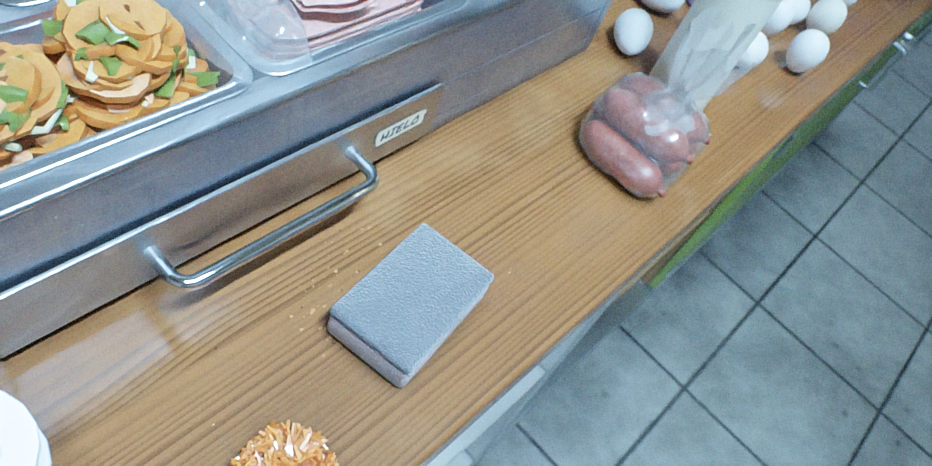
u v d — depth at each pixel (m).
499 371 0.516
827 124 2.391
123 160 0.382
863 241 2.248
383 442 0.462
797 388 1.829
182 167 0.420
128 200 0.406
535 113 0.691
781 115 0.808
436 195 0.596
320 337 0.492
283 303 0.499
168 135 0.399
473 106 0.662
